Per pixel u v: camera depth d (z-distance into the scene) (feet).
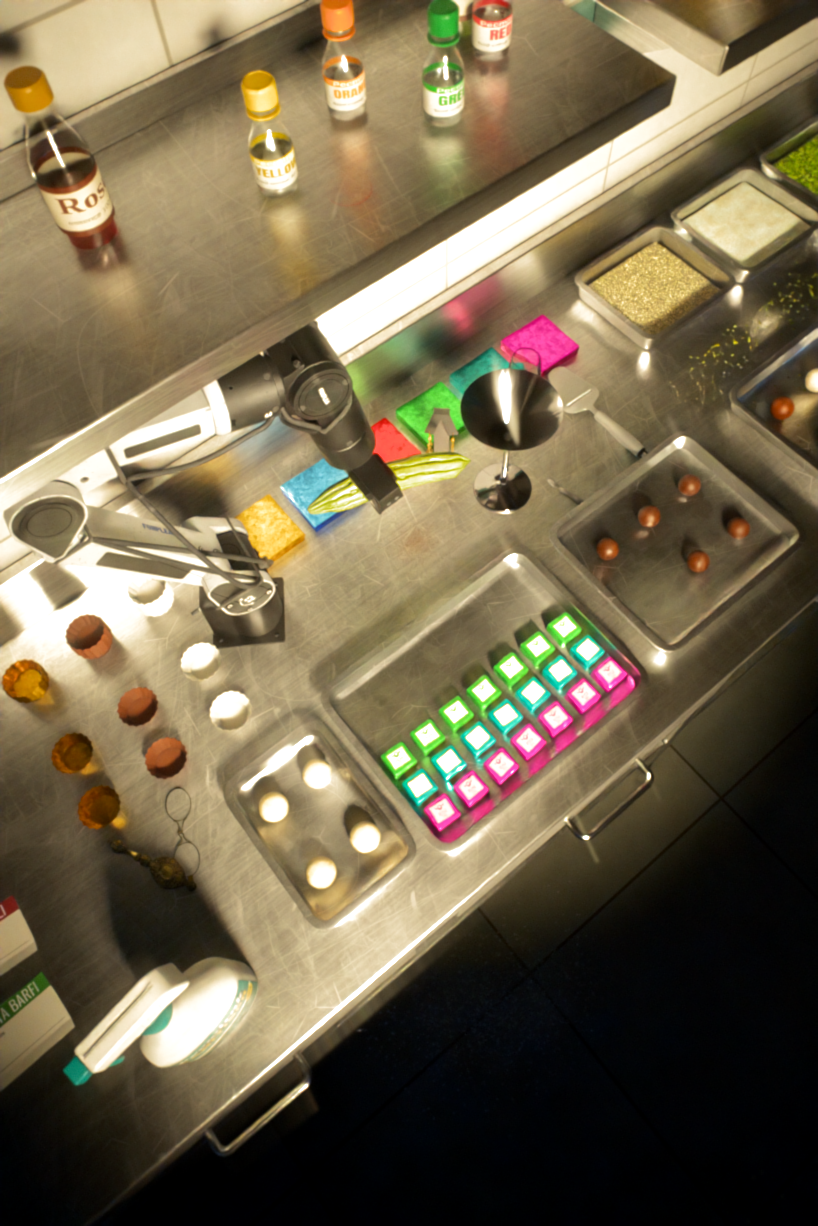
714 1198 4.835
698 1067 5.128
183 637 3.417
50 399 1.879
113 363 1.918
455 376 3.879
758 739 6.003
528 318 4.088
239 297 1.992
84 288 2.025
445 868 2.988
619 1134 4.991
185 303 1.990
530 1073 5.150
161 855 3.043
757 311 4.057
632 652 3.316
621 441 3.711
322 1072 5.194
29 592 3.305
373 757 3.144
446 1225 4.828
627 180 4.017
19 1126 2.684
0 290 2.034
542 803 3.074
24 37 1.973
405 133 2.230
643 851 5.699
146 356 1.923
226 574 2.505
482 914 5.564
